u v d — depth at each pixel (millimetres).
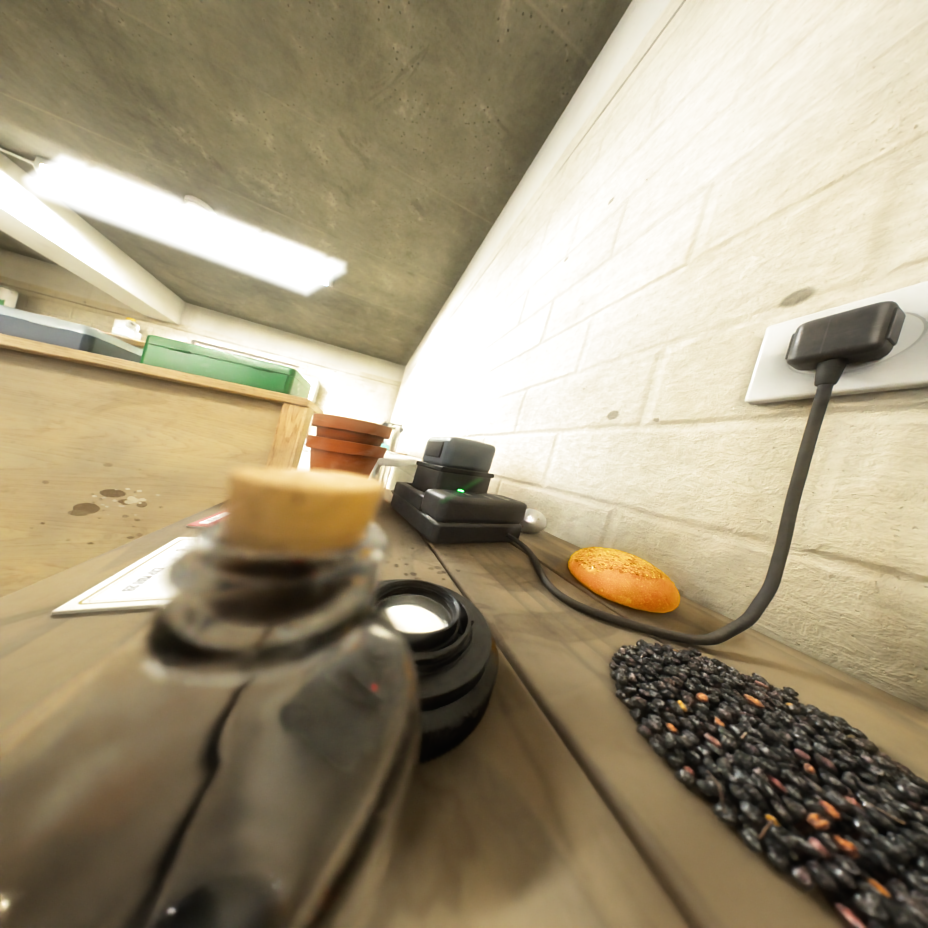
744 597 186
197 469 490
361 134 860
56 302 2094
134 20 689
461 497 242
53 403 415
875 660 138
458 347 1099
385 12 611
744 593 187
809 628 159
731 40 311
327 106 802
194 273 1865
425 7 595
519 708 88
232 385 452
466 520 243
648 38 461
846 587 151
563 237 548
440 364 1339
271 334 2625
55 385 414
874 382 154
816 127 218
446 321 1499
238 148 967
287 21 649
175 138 969
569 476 363
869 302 163
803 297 199
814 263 198
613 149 469
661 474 257
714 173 287
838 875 56
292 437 502
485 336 828
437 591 114
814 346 163
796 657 148
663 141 367
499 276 857
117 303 2216
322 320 2278
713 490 217
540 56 638
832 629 152
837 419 170
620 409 317
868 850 61
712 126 304
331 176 1014
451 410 953
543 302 553
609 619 151
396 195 1047
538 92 699
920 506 138
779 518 181
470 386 833
